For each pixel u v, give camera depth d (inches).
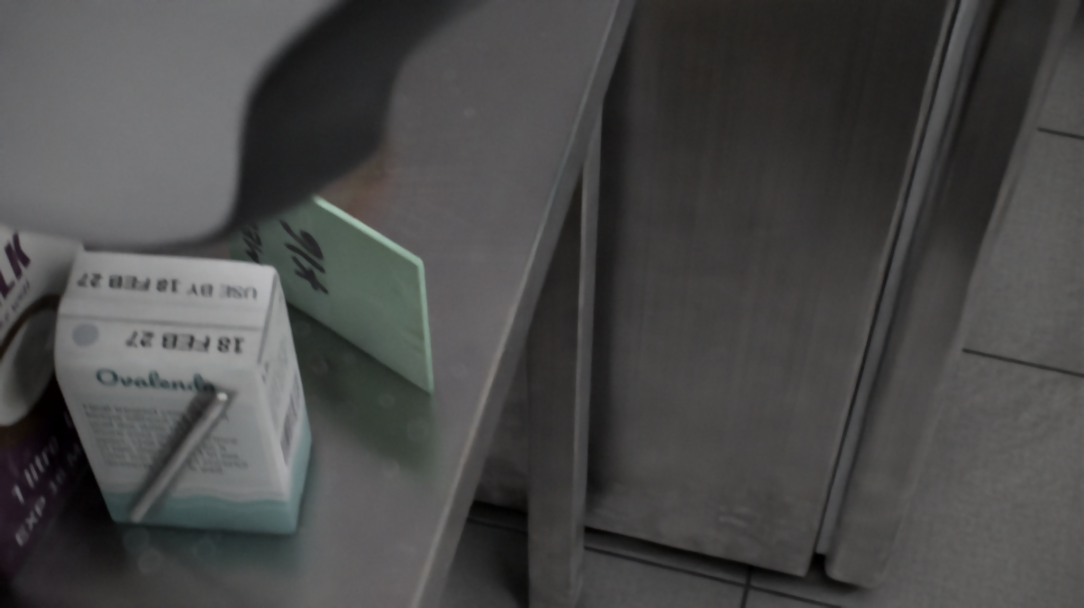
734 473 57.33
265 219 10.06
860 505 56.87
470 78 31.75
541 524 56.00
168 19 7.77
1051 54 39.87
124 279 23.74
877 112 42.67
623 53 43.34
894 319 49.28
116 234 9.96
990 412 67.13
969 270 46.38
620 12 33.16
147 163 9.04
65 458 26.46
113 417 24.12
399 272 25.74
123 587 26.08
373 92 8.62
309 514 26.76
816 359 51.24
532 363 48.81
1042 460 65.94
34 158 9.02
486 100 31.46
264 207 9.75
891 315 49.50
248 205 9.61
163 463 24.88
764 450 55.79
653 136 45.45
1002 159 42.82
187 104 8.51
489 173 30.51
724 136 44.75
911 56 40.94
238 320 23.31
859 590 62.95
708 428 55.62
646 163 46.36
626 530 62.18
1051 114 75.56
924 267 46.78
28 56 8.25
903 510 56.67
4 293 23.25
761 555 61.09
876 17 40.28
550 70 31.86
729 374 52.99
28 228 10.04
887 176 44.35
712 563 63.56
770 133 44.23
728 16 41.45
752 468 56.81
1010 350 68.73
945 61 41.44
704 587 63.03
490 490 62.45
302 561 26.31
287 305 28.95
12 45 8.21
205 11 7.66
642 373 54.15
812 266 47.94
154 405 23.79
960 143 42.79
